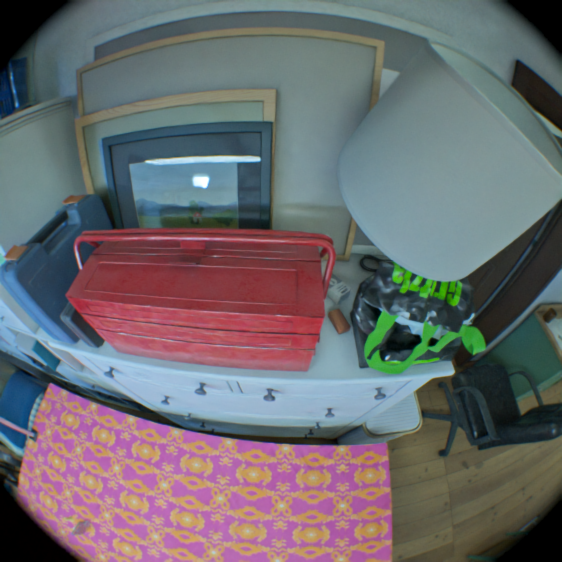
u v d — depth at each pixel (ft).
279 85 1.407
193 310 1.013
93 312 1.085
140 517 1.611
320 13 1.060
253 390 1.804
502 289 4.379
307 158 1.758
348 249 2.265
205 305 1.034
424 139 0.717
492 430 2.604
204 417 2.967
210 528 1.701
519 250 3.748
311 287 1.129
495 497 2.848
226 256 1.240
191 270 1.160
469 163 0.631
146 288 1.071
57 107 1.142
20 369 3.499
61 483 1.543
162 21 1.011
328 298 1.986
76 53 1.031
